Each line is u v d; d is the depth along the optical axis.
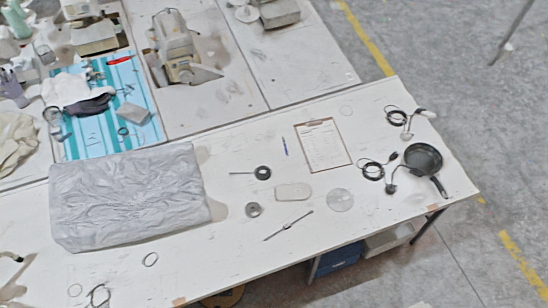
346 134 2.076
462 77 3.314
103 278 1.717
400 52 3.435
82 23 2.255
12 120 2.073
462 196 1.918
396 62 3.381
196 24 2.416
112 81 2.202
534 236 2.676
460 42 3.499
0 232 1.807
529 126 3.092
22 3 2.183
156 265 1.746
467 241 2.654
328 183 1.942
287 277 2.529
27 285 1.700
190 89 2.184
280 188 1.901
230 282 1.716
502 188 2.840
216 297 2.405
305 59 2.296
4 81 1.958
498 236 2.673
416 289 2.504
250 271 1.739
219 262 1.756
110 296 1.678
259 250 1.783
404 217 1.864
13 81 1.995
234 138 2.056
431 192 1.926
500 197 2.807
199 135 2.054
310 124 2.086
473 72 3.340
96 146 2.007
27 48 2.308
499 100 3.206
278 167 1.980
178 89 2.183
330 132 2.074
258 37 2.373
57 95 2.116
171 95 2.164
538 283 2.530
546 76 3.330
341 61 2.293
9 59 2.044
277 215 1.862
